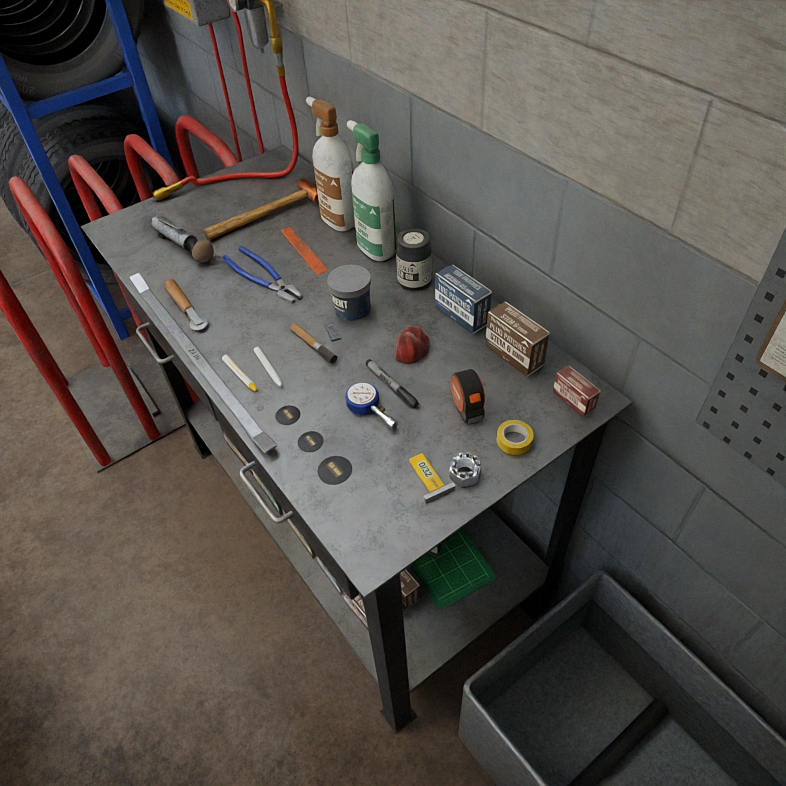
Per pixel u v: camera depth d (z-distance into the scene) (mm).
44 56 2069
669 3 781
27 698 1736
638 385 1157
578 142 1002
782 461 952
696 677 1359
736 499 1093
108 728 1679
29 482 2203
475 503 1038
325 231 1535
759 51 725
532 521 1743
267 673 1757
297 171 1718
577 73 940
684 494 1195
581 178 1032
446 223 1398
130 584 1944
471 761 1595
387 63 1292
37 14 2357
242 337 1311
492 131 1145
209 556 1994
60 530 2075
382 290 1387
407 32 1198
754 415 954
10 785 1597
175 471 2208
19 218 2571
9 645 1834
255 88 1836
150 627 1854
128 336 2652
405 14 1178
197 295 1404
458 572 1709
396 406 1176
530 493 1677
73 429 2348
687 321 998
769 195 798
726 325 943
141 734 1667
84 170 1859
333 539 1007
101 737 1665
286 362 1260
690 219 907
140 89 2117
